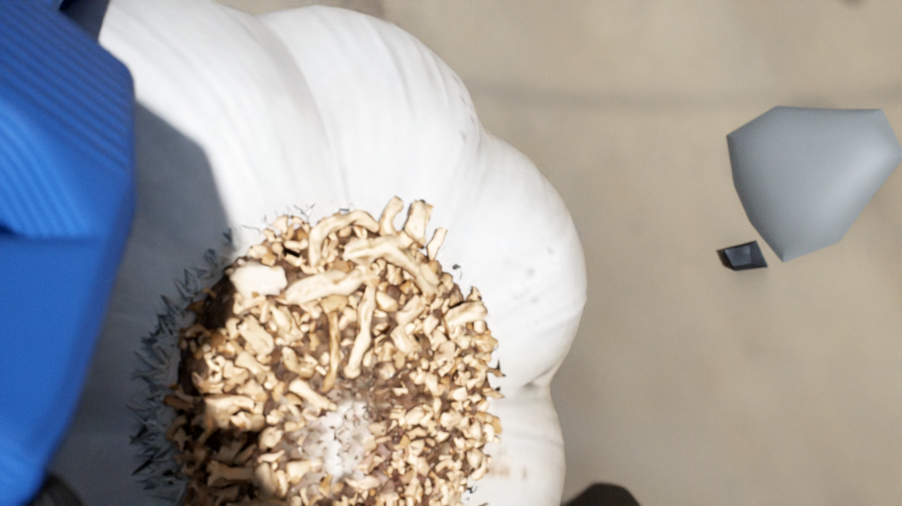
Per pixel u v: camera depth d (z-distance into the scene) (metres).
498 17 0.123
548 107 0.119
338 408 0.074
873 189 0.104
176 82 0.077
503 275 0.086
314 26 0.092
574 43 0.119
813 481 0.103
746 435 0.106
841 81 0.107
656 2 0.116
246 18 0.090
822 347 0.104
